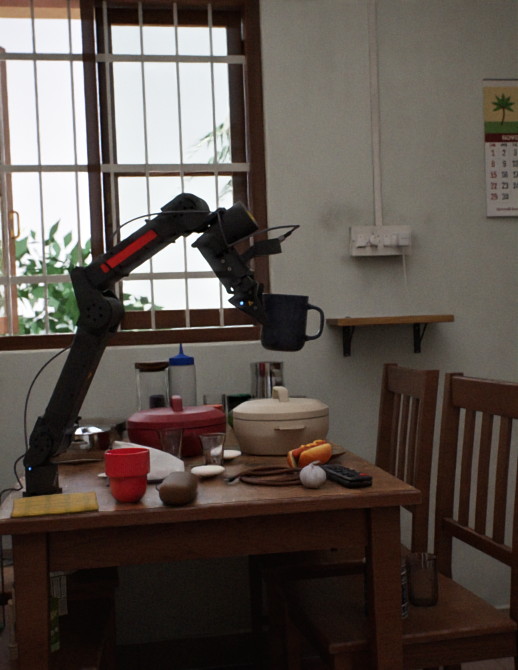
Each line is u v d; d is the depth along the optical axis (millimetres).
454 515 2957
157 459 1870
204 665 2823
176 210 1643
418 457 2343
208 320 2909
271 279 2848
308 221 2857
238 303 1624
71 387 1698
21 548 1564
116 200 2852
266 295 1637
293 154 2845
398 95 2898
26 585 1568
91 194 2774
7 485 2719
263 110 2850
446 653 1804
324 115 2859
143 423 2142
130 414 2776
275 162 2836
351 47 2869
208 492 1700
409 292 2917
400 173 2904
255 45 2849
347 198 2877
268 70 2826
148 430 2136
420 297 2924
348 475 1699
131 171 2822
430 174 2921
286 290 2849
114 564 1609
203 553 1636
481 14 2939
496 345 2970
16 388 2718
